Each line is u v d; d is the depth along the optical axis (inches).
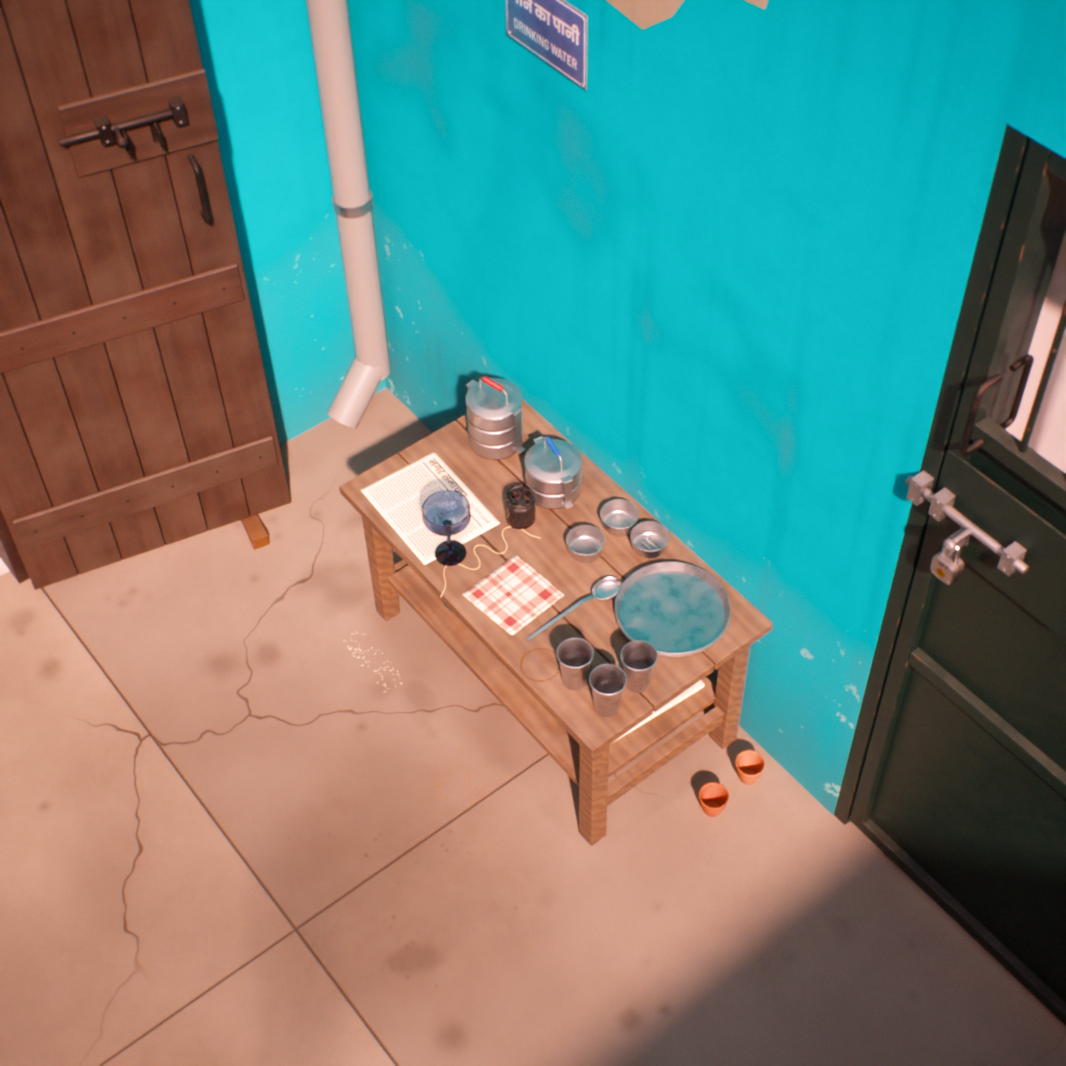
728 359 114.50
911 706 119.30
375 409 169.57
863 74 89.06
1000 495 97.58
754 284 107.38
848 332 101.65
